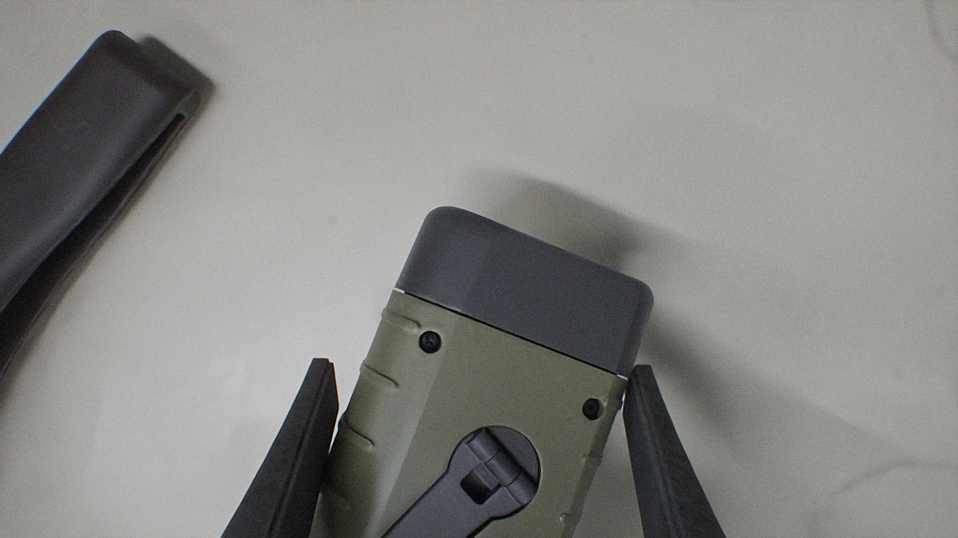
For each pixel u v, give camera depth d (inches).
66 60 8.39
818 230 8.10
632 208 8.17
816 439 8.17
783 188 8.10
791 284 8.13
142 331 8.45
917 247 8.06
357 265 8.32
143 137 7.63
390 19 8.22
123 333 8.46
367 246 8.31
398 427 5.65
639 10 8.10
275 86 8.30
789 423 8.17
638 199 8.17
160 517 8.51
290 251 8.35
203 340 8.43
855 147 8.05
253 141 8.33
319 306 8.36
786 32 8.04
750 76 8.07
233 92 8.32
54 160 7.48
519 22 8.16
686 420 8.22
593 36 8.13
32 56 8.41
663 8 8.09
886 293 8.09
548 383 5.78
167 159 8.38
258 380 8.41
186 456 8.48
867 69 8.02
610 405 5.84
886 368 8.11
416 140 8.25
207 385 8.44
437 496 5.67
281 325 8.38
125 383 8.48
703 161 8.13
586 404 5.90
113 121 7.53
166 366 8.45
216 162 8.36
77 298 8.47
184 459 8.48
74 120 7.52
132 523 8.53
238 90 8.32
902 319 8.09
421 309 5.77
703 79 8.10
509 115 8.20
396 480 5.60
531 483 5.71
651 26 8.10
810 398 8.16
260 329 8.39
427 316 5.74
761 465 8.20
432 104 8.23
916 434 8.12
